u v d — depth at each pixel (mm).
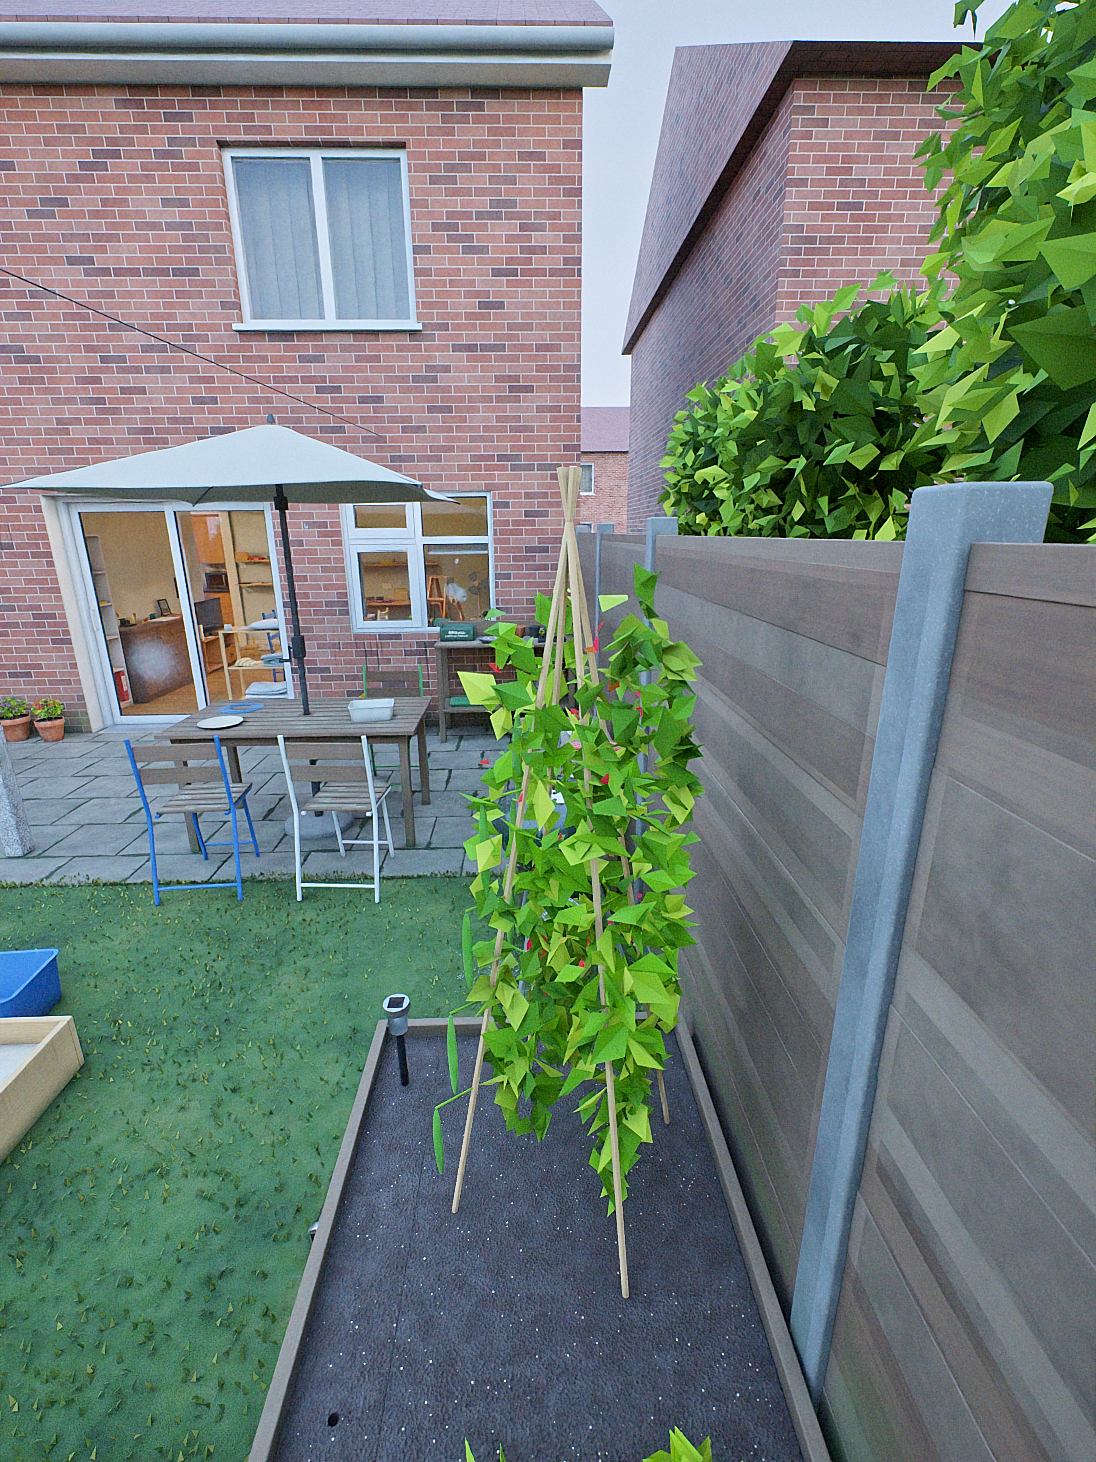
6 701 6073
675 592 2080
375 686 6137
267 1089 2199
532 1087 1297
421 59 4564
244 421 5439
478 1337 1204
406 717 3869
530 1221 1406
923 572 755
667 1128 1621
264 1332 1530
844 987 964
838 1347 1046
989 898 682
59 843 3967
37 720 5930
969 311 1318
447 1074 1789
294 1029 2464
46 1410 1397
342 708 4082
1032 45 1904
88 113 4803
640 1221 1404
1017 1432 659
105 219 4997
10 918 3169
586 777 1152
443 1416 1097
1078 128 1107
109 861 3742
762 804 1346
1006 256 1225
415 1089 1742
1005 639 655
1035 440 1223
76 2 4971
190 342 5257
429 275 5171
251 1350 1496
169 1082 2231
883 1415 913
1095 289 925
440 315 5255
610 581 3642
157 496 3804
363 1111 1633
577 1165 1529
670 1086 1743
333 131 4879
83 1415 1388
